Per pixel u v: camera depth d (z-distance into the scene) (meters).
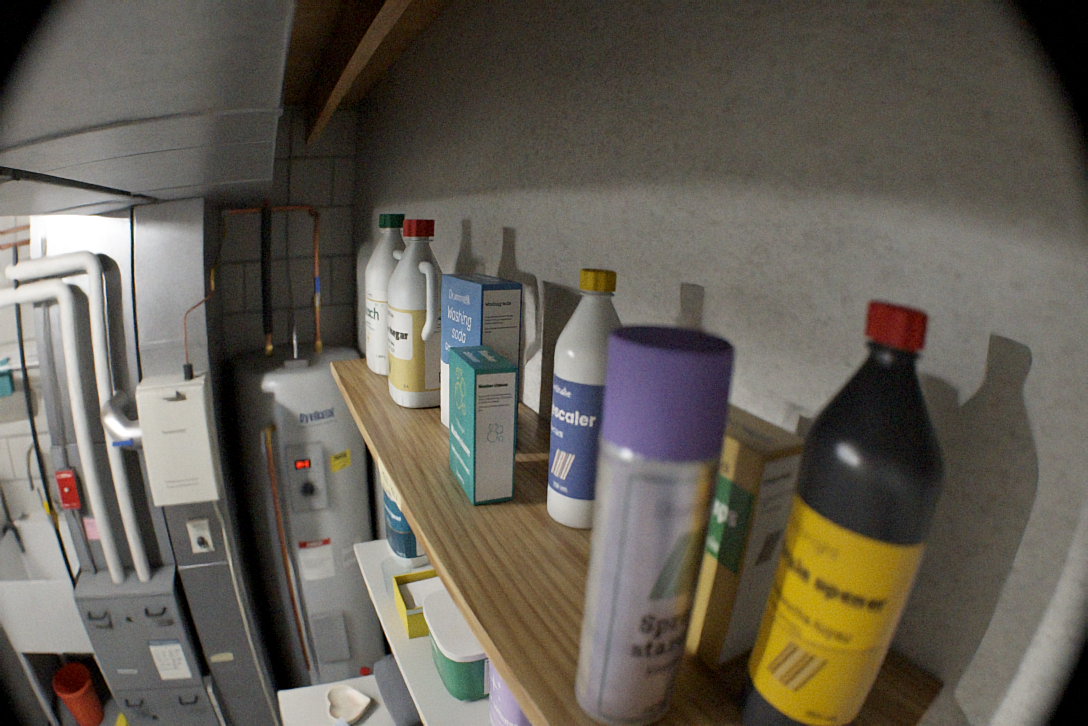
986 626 0.249
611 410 0.257
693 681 0.320
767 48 0.386
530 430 0.751
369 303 0.958
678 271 0.532
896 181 0.306
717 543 0.325
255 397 1.713
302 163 2.042
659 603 0.259
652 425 0.239
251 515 1.882
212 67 0.245
